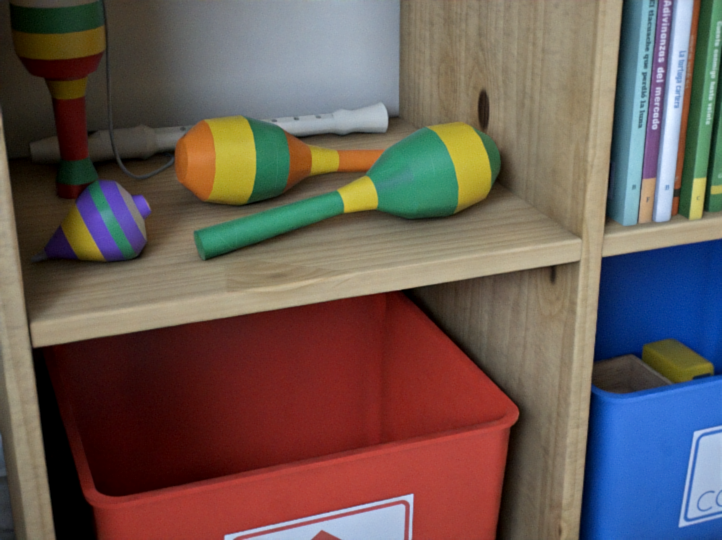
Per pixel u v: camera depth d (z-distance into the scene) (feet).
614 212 2.918
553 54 2.809
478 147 2.841
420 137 2.838
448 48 3.360
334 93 3.682
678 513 3.401
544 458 3.159
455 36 3.305
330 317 3.811
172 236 2.831
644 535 3.388
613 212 2.922
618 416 3.160
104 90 3.423
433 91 3.503
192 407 3.739
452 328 3.624
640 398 3.132
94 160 3.280
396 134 3.603
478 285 3.399
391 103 3.764
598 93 2.666
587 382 2.968
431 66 3.490
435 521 3.075
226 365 3.734
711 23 2.735
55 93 2.980
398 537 3.048
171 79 3.481
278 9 3.519
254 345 3.746
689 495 3.381
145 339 3.608
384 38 3.674
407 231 2.857
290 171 2.966
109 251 2.621
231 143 2.880
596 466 3.257
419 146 2.816
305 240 2.805
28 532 2.562
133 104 3.468
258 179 2.914
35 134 3.399
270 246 2.771
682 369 3.957
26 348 2.403
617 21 2.615
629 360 4.143
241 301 2.545
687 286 4.294
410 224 2.900
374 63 3.692
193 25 3.446
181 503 2.763
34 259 2.650
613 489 3.269
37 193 3.118
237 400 3.788
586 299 2.870
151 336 3.612
